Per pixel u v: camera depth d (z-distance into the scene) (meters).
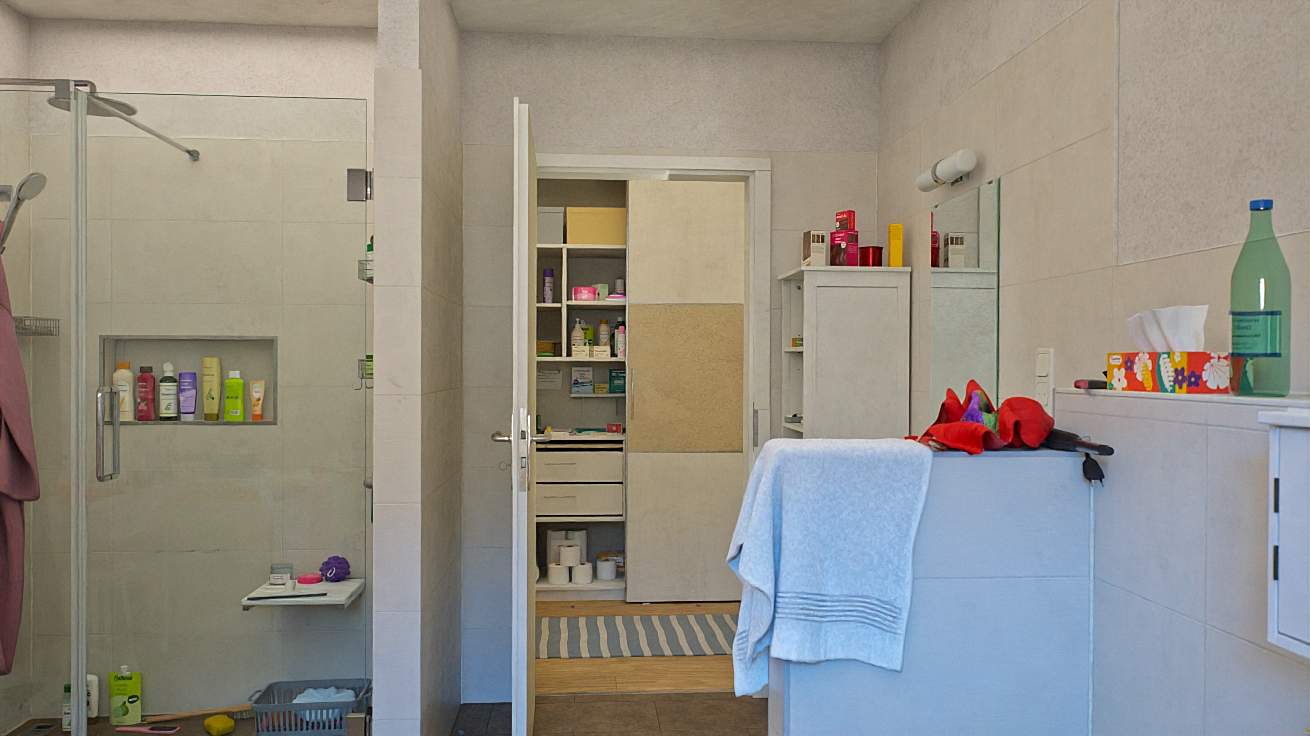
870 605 1.770
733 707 3.626
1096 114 2.160
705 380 5.192
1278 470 1.136
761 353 3.719
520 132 2.766
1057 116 2.338
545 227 5.248
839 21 3.530
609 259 5.739
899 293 3.355
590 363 5.735
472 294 3.648
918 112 3.335
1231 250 1.709
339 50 3.613
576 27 3.605
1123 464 1.711
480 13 3.465
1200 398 1.499
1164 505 1.590
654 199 5.163
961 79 2.957
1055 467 1.807
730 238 5.196
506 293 3.658
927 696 1.792
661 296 5.170
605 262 5.737
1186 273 1.836
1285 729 1.315
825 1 3.336
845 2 3.344
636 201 5.155
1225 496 1.440
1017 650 1.805
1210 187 1.783
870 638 1.775
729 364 5.201
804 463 1.758
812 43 3.750
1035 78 2.452
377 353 2.711
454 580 3.455
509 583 3.668
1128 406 1.696
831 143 3.759
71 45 3.539
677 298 5.177
